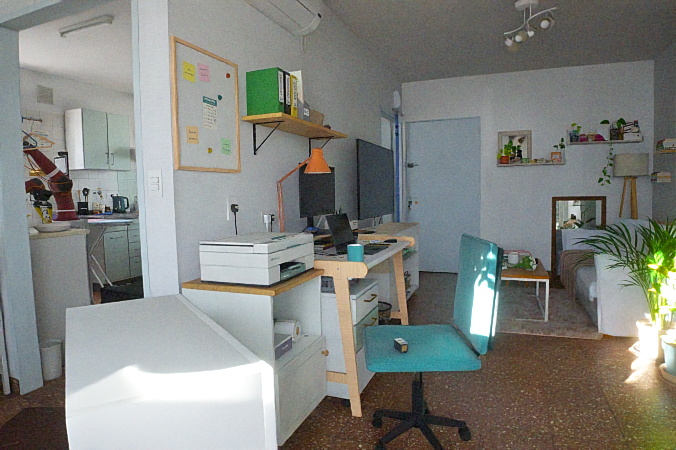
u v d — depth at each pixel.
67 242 2.739
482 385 2.334
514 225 5.241
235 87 2.108
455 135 5.411
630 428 1.828
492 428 1.897
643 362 2.533
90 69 4.576
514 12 3.352
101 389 0.712
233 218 2.115
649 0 3.062
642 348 2.651
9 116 2.191
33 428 1.908
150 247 1.805
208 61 1.910
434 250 5.632
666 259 2.555
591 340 2.957
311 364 1.911
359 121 3.967
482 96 5.253
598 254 2.951
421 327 1.936
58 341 2.580
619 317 2.940
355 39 3.842
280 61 2.552
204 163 1.899
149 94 1.741
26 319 2.292
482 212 5.370
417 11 3.340
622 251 2.894
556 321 3.311
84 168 4.804
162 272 1.791
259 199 2.354
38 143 4.579
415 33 3.821
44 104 4.630
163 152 1.736
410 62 4.702
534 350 2.818
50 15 2.038
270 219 2.399
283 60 2.587
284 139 2.614
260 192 2.363
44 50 3.896
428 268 5.681
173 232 1.750
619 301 2.933
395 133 5.239
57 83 4.768
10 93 2.191
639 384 2.246
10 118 2.197
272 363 1.626
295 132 2.657
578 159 4.915
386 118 5.296
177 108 1.721
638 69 4.603
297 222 2.793
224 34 2.030
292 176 2.720
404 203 5.731
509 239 5.276
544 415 1.986
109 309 1.234
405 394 2.259
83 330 1.036
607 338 2.982
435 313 3.765
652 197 4.655
